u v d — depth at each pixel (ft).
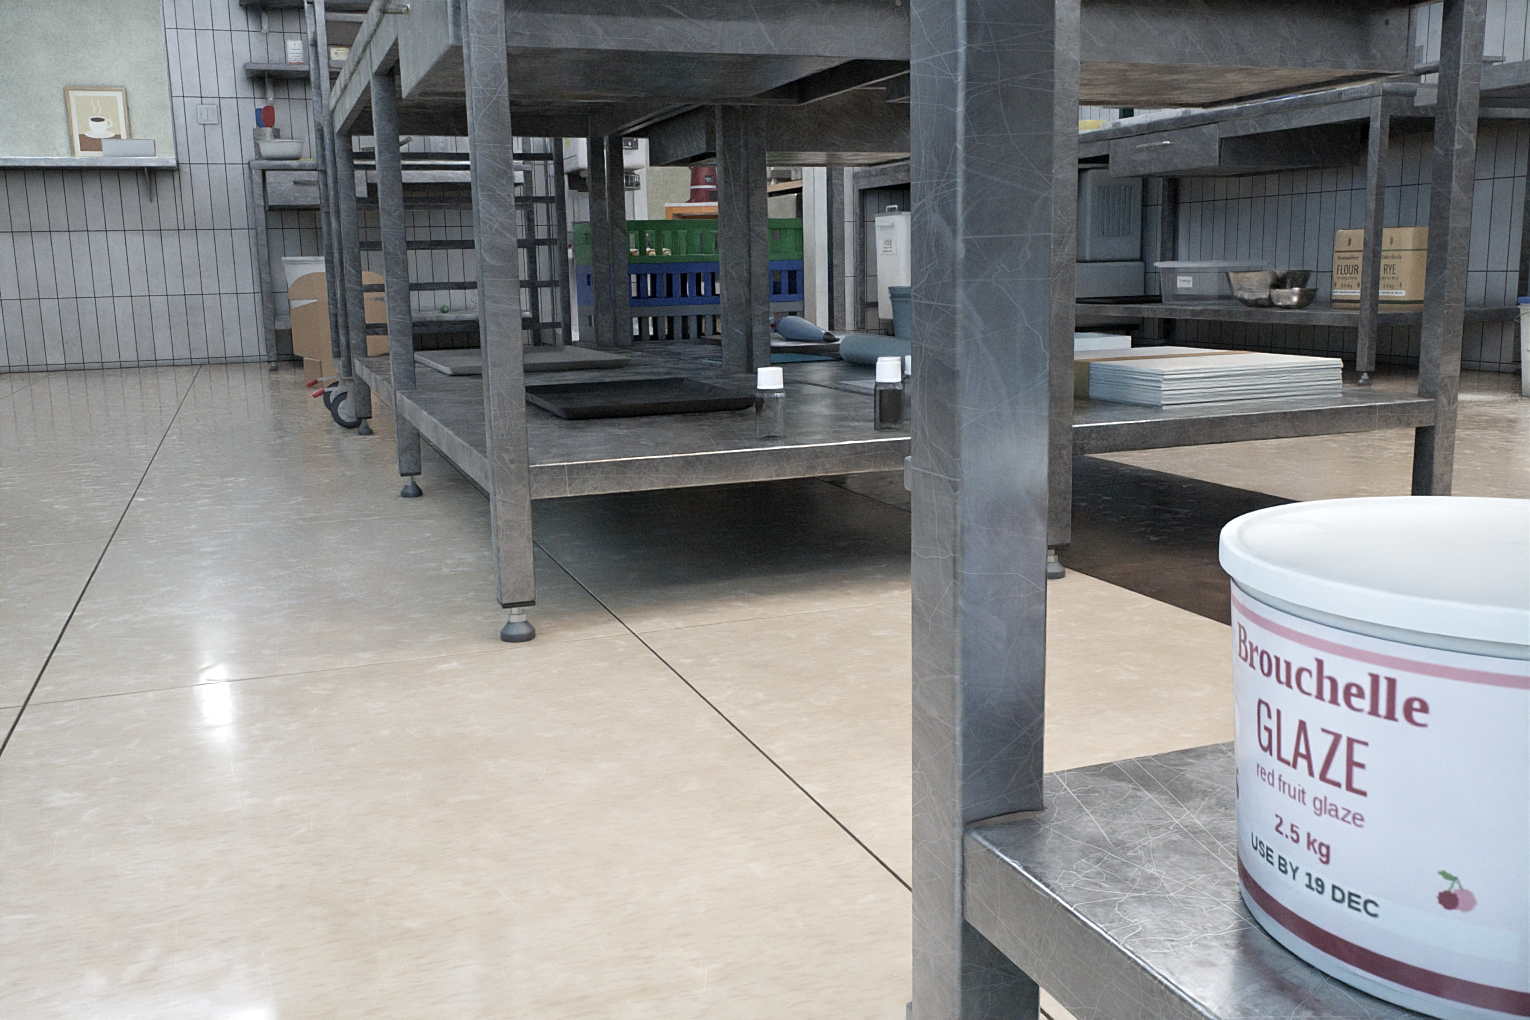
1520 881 1.160
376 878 3.050
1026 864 1.564
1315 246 17.135
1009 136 1.542
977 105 1.522
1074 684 4.317
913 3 1.595
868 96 10.280
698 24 5.291
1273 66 6.139
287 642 5.029
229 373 19.104
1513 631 1.108
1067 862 1.567
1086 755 3.700
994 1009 1.735
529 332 22.920
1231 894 1.479
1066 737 3.842
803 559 6.232
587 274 13.298
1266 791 1.354
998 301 1.572
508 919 2.843
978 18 1.505
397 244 7.943
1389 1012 1.243
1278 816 1.337
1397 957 1.238
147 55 33.997
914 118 1.617
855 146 10.308
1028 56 1.534
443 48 5.113
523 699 4.297
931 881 1.749
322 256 19.843
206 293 21.068
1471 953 1.194
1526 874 1.157
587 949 2.710
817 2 5.444
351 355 11.372
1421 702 1.175
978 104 1.522
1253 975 1.312
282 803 3.496
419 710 4.213
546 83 6.286
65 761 3.839
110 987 2.608
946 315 1.584
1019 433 1.610
